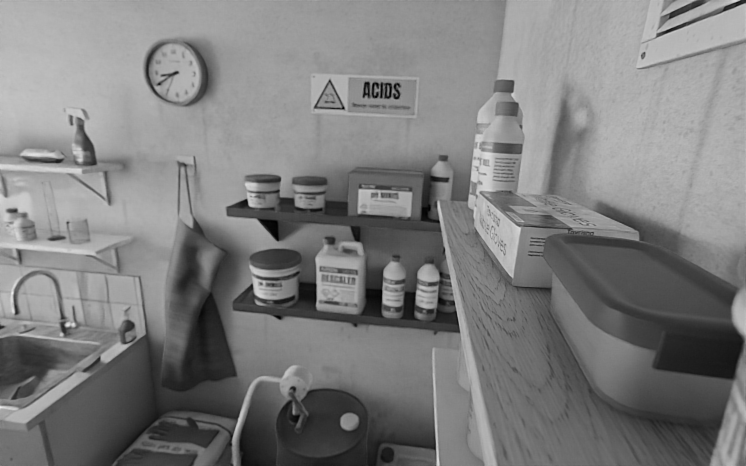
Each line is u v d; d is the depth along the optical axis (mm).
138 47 1517
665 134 413
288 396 1534
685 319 188
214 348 1833
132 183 1674
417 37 1399
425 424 1839
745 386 113
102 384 1617
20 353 1819
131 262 1780
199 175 1630
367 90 1463
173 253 1615
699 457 190
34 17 1530
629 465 183
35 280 1857
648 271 266
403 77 1437
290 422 1577
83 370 1539
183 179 1643
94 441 1597
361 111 1486
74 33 1530
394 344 1742
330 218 1344
